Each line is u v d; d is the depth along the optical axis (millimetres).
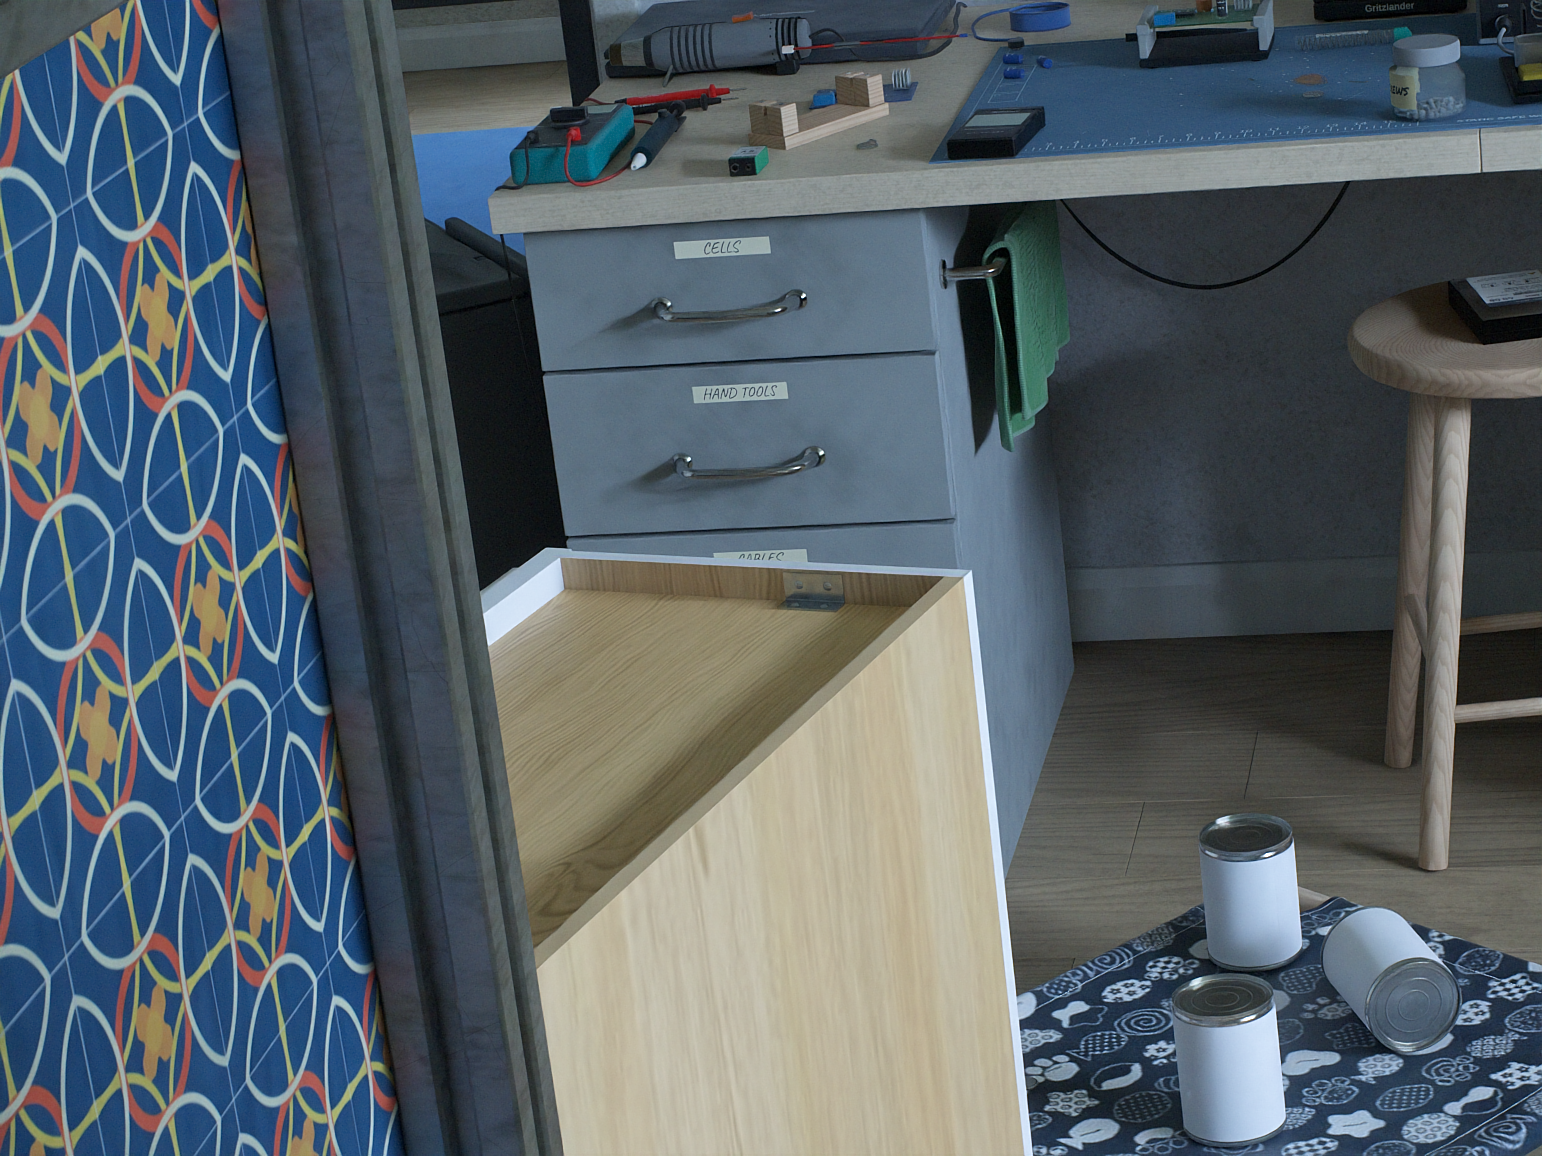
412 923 1212
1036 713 4068
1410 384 3610
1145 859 3847
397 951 1215
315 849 1172
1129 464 4355
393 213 1141
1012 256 3650
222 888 1097
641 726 2310
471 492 3829
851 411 3627
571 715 2340
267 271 1143
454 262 3894
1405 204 4192
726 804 2140
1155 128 3549
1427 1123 3031
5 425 967
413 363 1154
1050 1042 3234
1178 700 4227
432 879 1214
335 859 1188
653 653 2424
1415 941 3158
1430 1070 3114
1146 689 4268
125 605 1037
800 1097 2244
